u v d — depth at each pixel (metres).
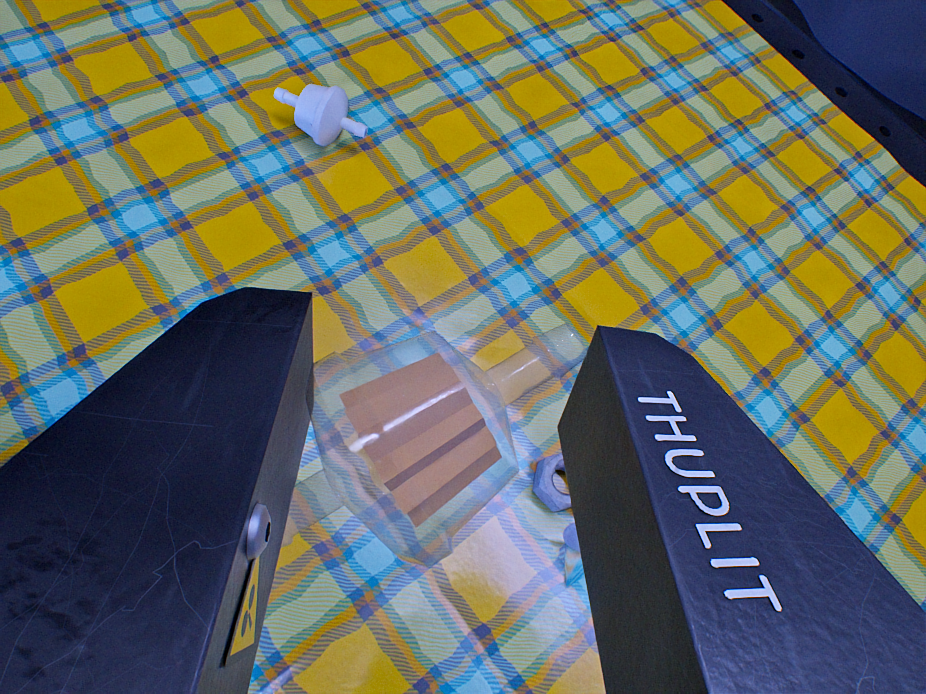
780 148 0.452
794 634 0.059
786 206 0.424
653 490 0.070
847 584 0.064
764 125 0.460
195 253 0.325
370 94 0.396
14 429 0.271
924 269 0.427
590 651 0.277
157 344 0.076
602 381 0.089
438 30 0.437
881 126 0.491
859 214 0.438
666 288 0.373
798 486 0.074
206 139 0.358
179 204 0.336
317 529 0.276
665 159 0.422
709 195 0.415
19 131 0.337
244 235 0.335
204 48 0.389
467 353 0.330
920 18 0.460
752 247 0.401
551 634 0.276
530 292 0.354
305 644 0.257
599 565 0.082
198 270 0.321
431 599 0.274
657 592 0.065
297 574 0.266
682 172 0.420
